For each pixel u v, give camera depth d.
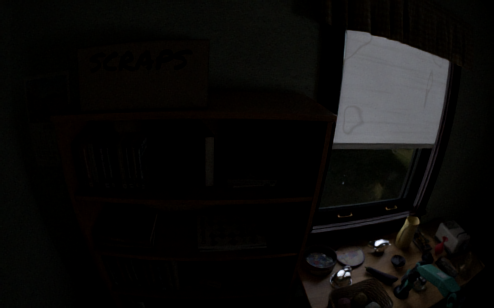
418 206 1.465
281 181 0.997
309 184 0.943
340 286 1.108
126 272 1.016
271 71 1.033
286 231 1.138
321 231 1.370
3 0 0.605
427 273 0.796
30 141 0.991
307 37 0.991
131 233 0.950
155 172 0.929
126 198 0.822
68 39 0.854
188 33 0.934
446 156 1.360
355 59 1.060
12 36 0.769
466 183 1.533
